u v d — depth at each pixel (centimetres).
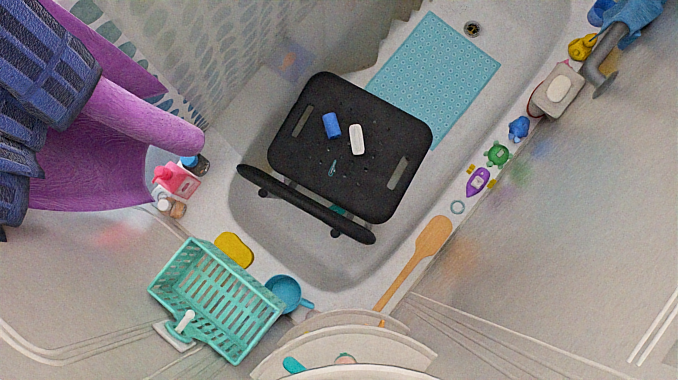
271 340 115.3
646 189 56.6
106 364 52.4
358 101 148.2
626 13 116.4
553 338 51.3
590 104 116.9
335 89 148.6
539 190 102.1
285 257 167.7
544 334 53.8
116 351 56.5
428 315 110.6
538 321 57.5
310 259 183.1
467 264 113.0
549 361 48.4
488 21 202.1
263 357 98.0
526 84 174.6
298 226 190.9
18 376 40.3
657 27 110.5
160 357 63.8
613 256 52.3
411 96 197.4
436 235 155.8
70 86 55.9
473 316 80.3
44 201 75.6
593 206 68.0
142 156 111.4
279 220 190.5
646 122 72.7
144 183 113.5
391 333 83.4
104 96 69.3
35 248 65.0
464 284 102.0
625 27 116.9
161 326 71.0
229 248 155.0
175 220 160.7
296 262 171.0
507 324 65.4
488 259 99.1
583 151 92.9
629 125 79.0
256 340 78.8
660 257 44.0
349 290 158.1
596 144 88.4
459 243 141.8
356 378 50.2
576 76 143.5
